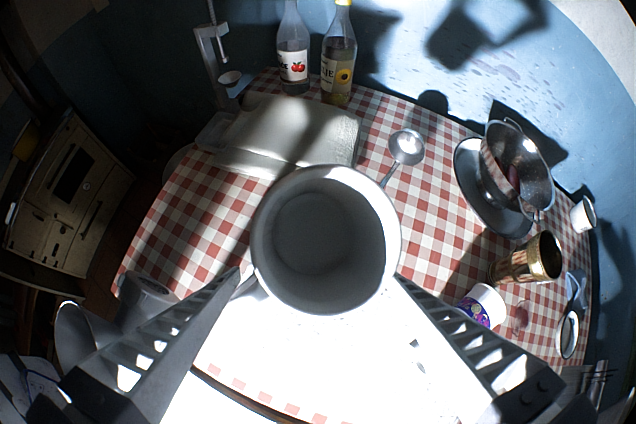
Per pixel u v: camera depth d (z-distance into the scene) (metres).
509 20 0.228
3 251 0.360
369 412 0.267
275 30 0.534
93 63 0.694
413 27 0.387
